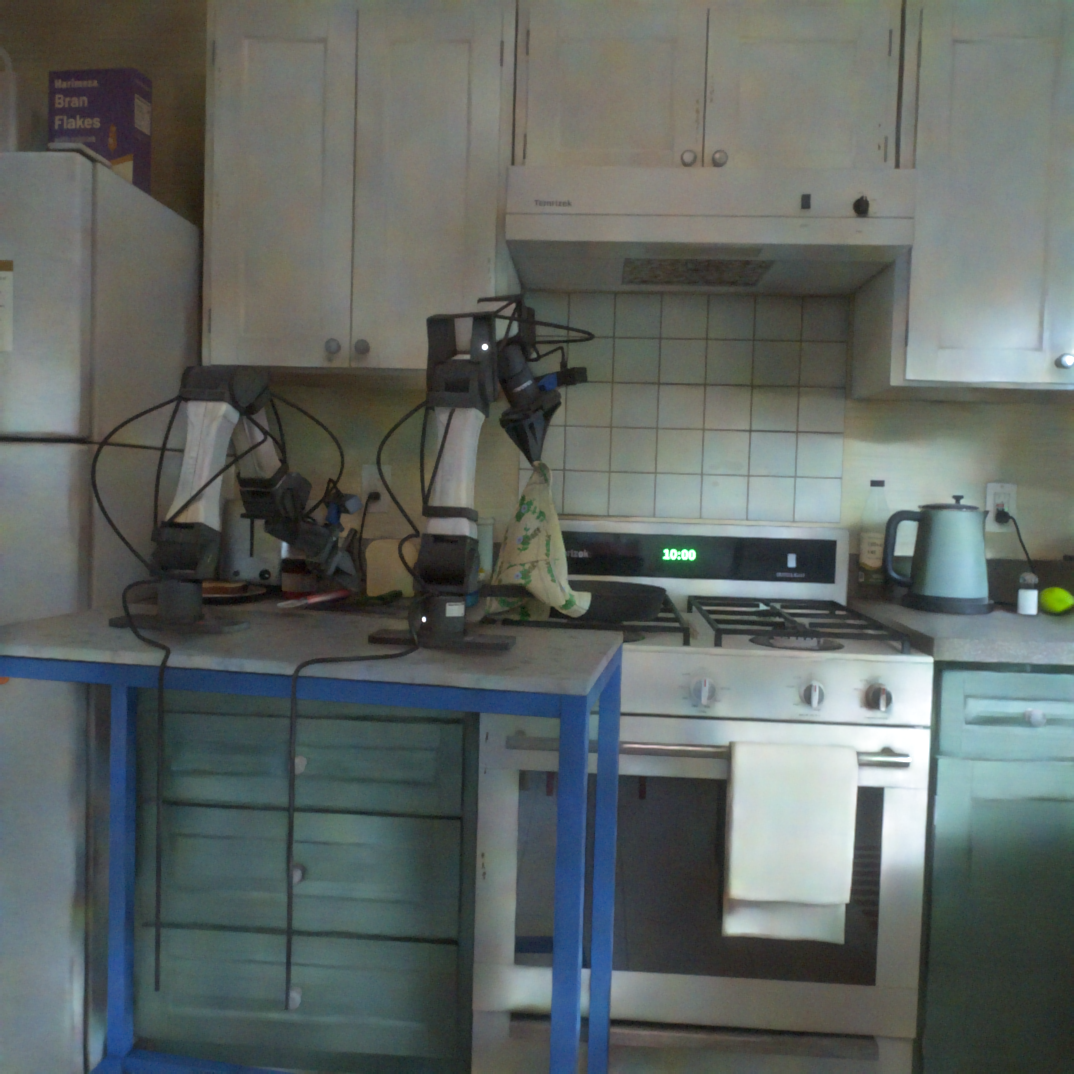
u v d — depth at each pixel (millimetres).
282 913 1740
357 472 2308
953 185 1891
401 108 1951
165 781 1744
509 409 1662
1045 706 1645
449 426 1354
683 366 2242
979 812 1661
